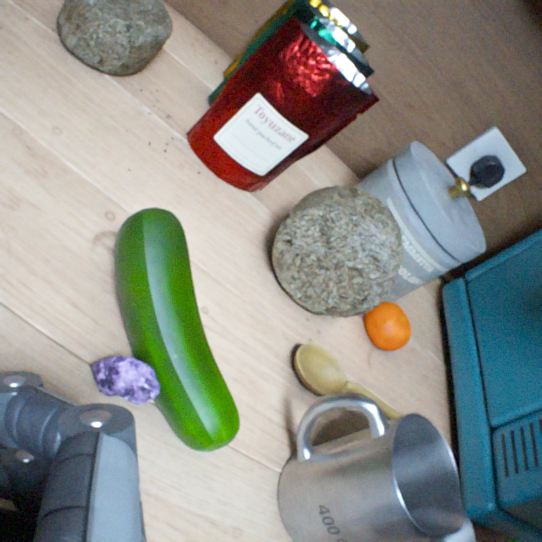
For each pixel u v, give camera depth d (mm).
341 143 637
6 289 233
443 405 524
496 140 580
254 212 439
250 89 369
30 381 112
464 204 516
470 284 604
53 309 250
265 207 457
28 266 250
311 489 276
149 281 254
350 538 257
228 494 271
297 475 292
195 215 378
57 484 69
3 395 102
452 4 479
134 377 234
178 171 389
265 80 360
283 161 417
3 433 104
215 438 244
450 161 615
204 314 333
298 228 366
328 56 379
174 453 260
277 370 357
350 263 370
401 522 234
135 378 234
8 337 221
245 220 423
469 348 541
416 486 304
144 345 252
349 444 280
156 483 242
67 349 246
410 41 524
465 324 570
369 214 355
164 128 404
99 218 305
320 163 601
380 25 517
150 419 261
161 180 368
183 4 530
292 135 389
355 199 364
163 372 247
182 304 261
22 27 328
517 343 487
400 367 493
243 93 373
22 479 105
